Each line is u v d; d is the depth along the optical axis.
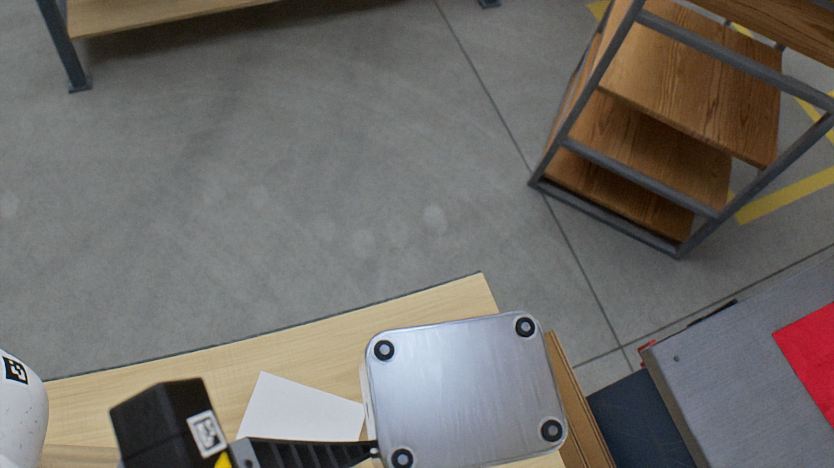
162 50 2.072
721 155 1.485
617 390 0.779
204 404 0.204
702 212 1.386
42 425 0.338
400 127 1.868
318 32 2.124
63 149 1.813
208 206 1.696
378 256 1.598
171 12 1.903
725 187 1.421
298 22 2.155
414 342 0.330
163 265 1.581
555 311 1.482
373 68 2.019
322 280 1.556
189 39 2.104
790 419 0.616
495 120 1.881
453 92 1.953
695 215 1.642
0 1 2.236
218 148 1.821
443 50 2.070
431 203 1.699
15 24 2.156
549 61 2.037
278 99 1.938
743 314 0.704
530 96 1.940
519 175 1.752
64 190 1.722
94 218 1.667
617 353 1.399
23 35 2.121
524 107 1.912
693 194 1.413
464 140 1.834
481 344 0.328
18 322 1.464
